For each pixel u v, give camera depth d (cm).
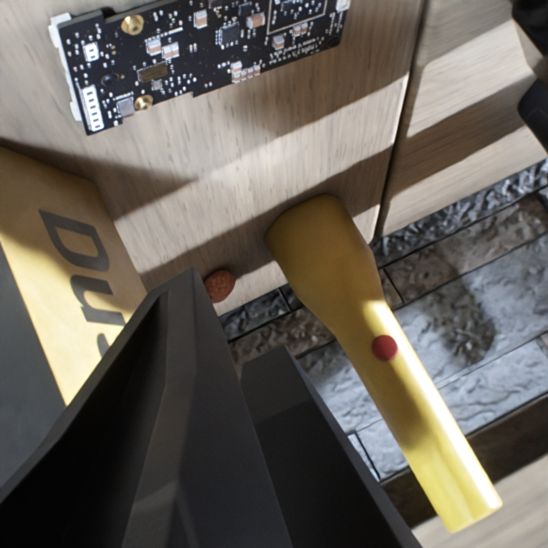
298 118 28.2
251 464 8.3
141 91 21.8
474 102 34.3
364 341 33.1
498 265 46.1
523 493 37.4
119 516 9.2
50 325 18.5
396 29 26.1
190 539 6.0
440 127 35.0
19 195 20.8
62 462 10.0
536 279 45.8
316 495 12.1
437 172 39.7
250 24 21.3
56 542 9.6
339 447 12.3
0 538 9.0
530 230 46.8
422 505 41.1
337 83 27.4
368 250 34.7
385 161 35.4
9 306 18.4
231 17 20.9
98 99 21.2
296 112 27.8
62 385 17.5
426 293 45.7
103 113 21.8
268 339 44.5
